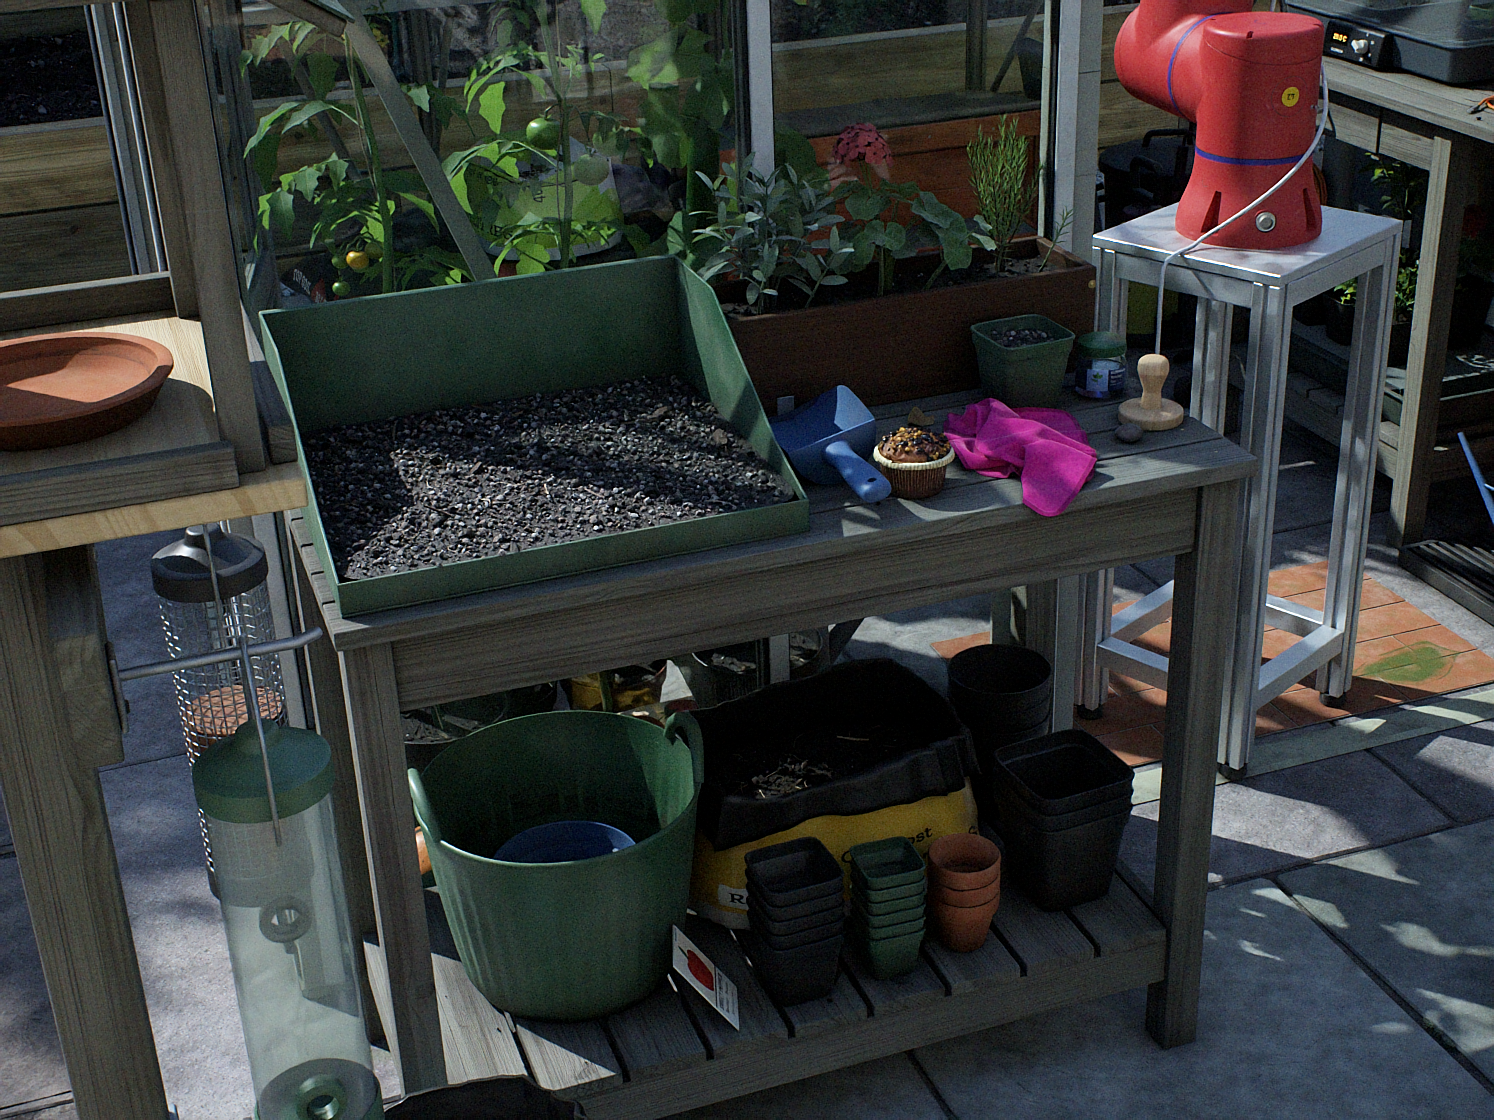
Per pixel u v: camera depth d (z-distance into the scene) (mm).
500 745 2333
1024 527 2026
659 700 3074
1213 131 2677
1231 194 2685
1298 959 2549
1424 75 3474
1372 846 2777
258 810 954
